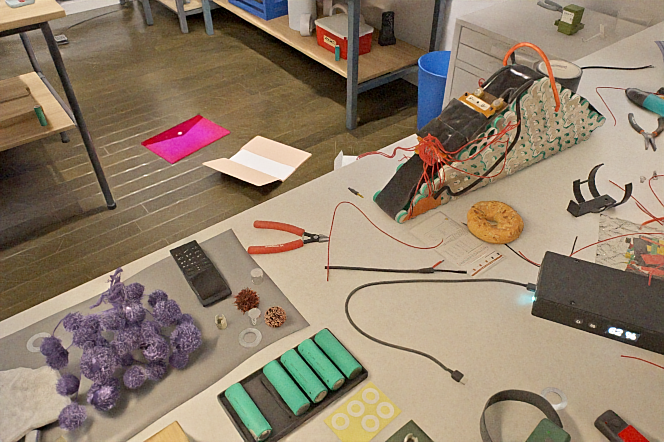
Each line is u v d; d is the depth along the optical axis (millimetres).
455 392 619
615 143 1015
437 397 614
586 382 627
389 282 745
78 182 2163
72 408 566
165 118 2545
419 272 758
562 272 707
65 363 597
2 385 616
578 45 1508
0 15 1499
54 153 2324
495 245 805
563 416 595
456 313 707
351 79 2280
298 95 2710
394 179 857
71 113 1906
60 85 2813
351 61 2228
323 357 628
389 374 638
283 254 794
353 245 807
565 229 831
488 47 1627
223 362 650
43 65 3001
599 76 1229
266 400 610
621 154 987
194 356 657
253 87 2780
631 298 673
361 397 614
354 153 2307
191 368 644
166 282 750
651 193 898
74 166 2248
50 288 1728
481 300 724
